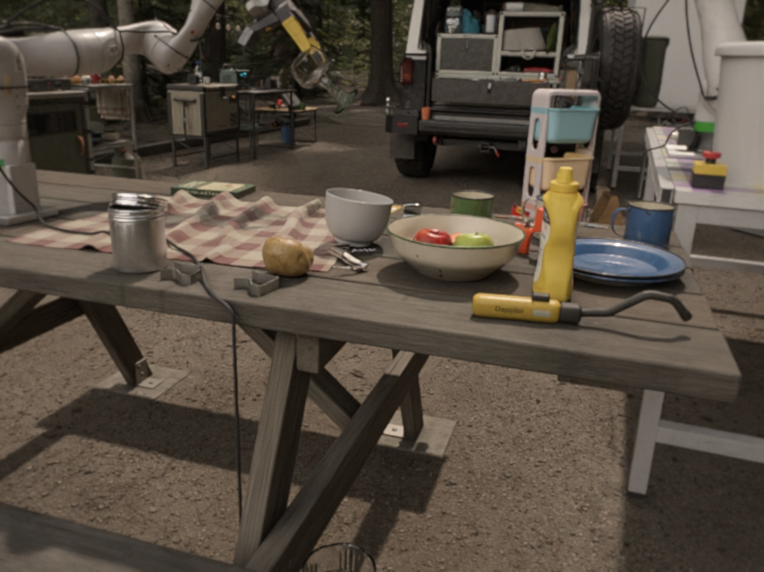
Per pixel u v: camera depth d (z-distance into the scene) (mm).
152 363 2463
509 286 1052
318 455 1927
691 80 5899
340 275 1077
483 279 1082
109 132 5442
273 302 949
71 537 929
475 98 5504
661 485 1843
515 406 2244
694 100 5939
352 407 1393
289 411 1030
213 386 2310
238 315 956
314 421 2109
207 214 1399
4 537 925
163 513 1663
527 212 3254
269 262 1032
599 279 1067
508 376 2447
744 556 1583
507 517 1691
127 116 5531
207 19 1584
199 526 1621
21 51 1349
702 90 2024
